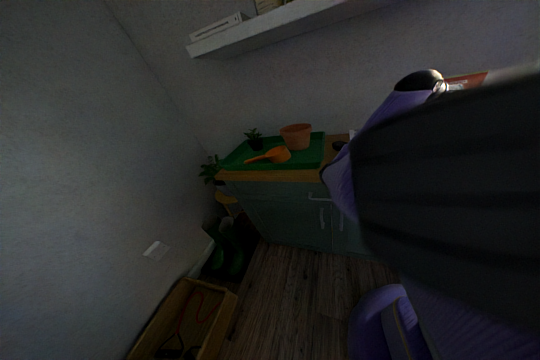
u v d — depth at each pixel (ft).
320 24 1.580
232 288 3.035
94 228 1.956
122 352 2.201
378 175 0.225
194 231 3.343
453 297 0.169
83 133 1.877
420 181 0.178
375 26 1.592
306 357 2.113
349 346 1.907
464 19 1.420
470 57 1.571
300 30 1.625
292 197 2.038
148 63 2.511
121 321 2.194
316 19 1.394
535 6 1.284
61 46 1.731
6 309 1.429
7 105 1.442
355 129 2.384
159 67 2.510
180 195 3.048
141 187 2.435
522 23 1.356
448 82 1.626
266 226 2.939
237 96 2.509
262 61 2.073
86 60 1.905
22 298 1.503
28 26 1.545
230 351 2.308
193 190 3.328
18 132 1.491
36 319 1.572
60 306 1.710
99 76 2.010
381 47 1.687
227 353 2.297
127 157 2.274
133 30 2.222
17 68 1.490
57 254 1.694
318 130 2.555
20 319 1.492
